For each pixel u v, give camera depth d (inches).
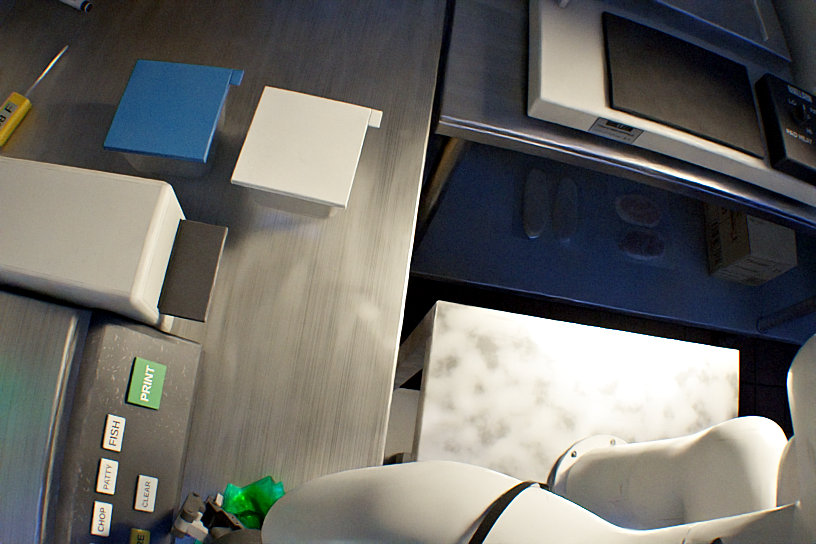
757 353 68.55
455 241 55.75
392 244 26.57
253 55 28.65
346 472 11.14
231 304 24.52
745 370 67.43
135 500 18.86
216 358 23.70
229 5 29.53
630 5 30.67
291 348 24.37
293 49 29.13
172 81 23.99
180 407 21.09
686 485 16.37
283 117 24.24
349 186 23.70
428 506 8.52
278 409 23.48
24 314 18.15
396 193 27.40
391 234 26.71
